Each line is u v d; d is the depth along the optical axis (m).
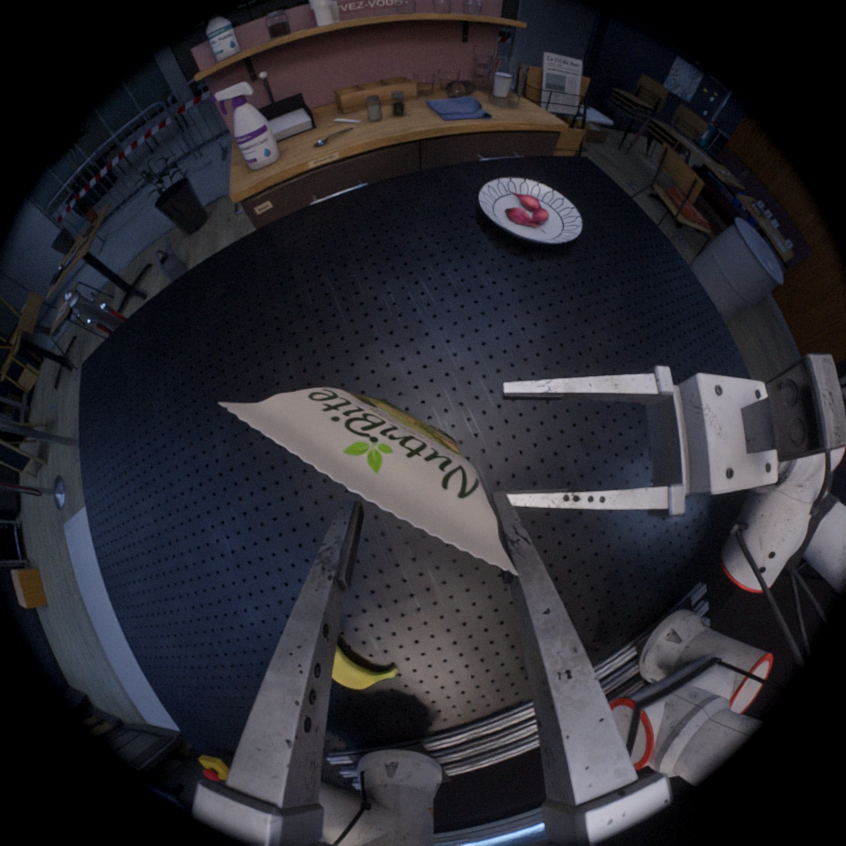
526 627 0.055
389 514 0.401
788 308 1.269
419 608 0.382
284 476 0.414
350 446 0.073
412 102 0.566
